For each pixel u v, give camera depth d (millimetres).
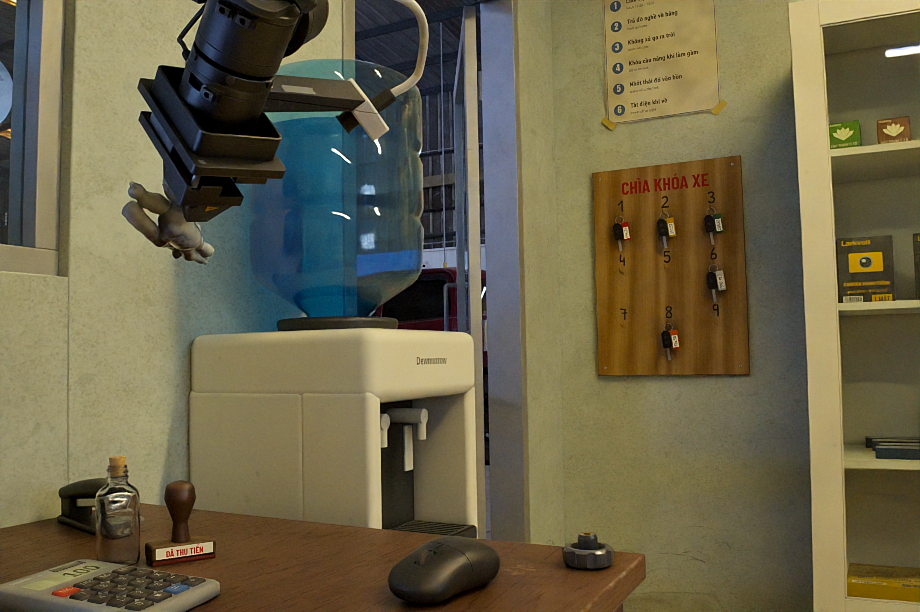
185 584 619
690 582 2370
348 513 1020
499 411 2311
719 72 2389
